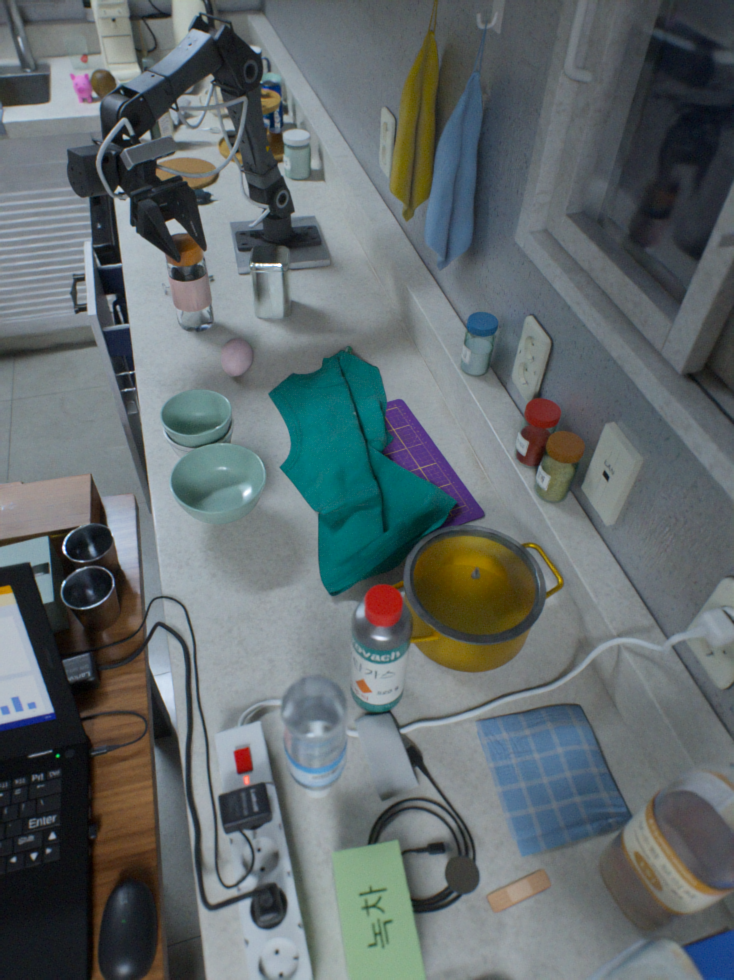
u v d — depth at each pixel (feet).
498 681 3.001
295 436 3.945
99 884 2.720
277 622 3.166
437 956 2.340
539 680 3.008
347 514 3.537
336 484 3.636
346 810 2.638
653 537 2.788
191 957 4.610
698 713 2.615
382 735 2.800
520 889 2.474
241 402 4.149
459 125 3.459
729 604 2.388
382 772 2.727
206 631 3.127
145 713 3.177
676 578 2.696
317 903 2.433
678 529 2.627
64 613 3.440
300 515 3.585
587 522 3.215
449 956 2.341
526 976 2.310
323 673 3.006
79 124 6.931
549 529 3.206
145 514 7.076
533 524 3.359
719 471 2.339
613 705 2.941
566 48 2.713
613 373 2.837
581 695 2.967
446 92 3.851
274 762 2.750
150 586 6.507
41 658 2.797
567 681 3.008
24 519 3.652
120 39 7.380
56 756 2.975
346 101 5.705
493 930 2.393
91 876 2.738
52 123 6.862
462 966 2.324
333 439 3.832
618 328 2.768
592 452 3.104
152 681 5.019
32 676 2.824
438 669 3.031
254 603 3.230
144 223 3.914
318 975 2.298
